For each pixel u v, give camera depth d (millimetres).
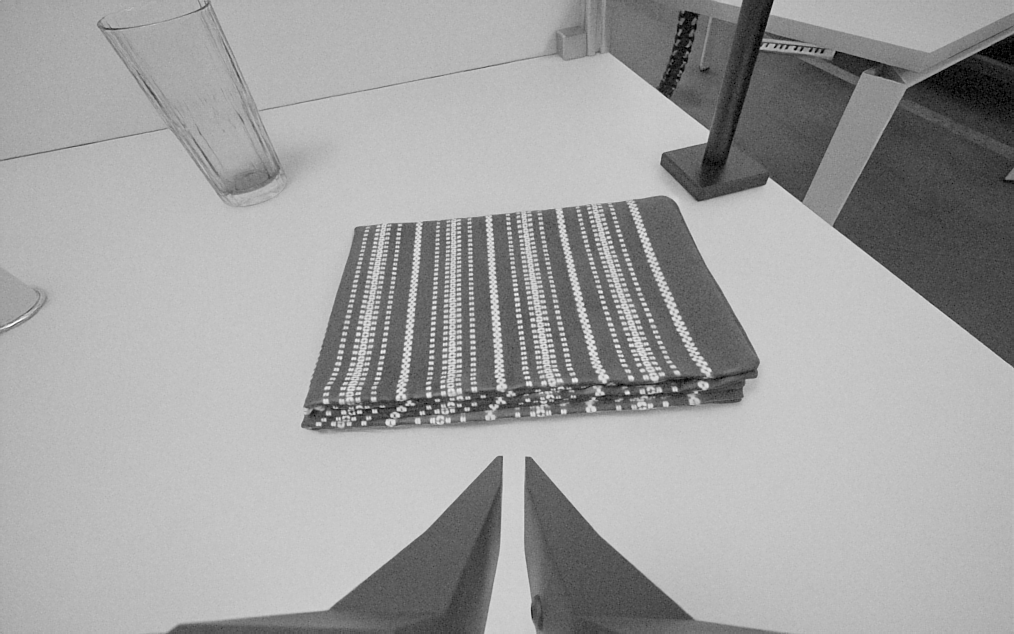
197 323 305
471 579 79
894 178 1585
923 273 1285
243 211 391
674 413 235
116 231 386
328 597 191
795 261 301
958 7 610
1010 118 1783
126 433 252
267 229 371
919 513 195
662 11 2938
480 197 378
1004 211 1430
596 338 256
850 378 241
